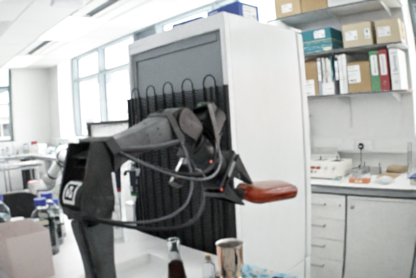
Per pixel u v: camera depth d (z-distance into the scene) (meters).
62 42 5.207
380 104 2.708
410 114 2.524
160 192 1.508
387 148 2.635
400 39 2.272
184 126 0.707
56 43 5.216
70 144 0.582
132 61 1.634
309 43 2.823
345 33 2.587
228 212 1.280
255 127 1.325
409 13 2.685
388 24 2.323
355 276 2.228
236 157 0.837
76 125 7.318
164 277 1.024
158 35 1.467
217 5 4.398
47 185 2.953
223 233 1.261
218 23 1.231
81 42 5.377
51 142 7.394
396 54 2.308
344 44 2.606
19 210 1.828
